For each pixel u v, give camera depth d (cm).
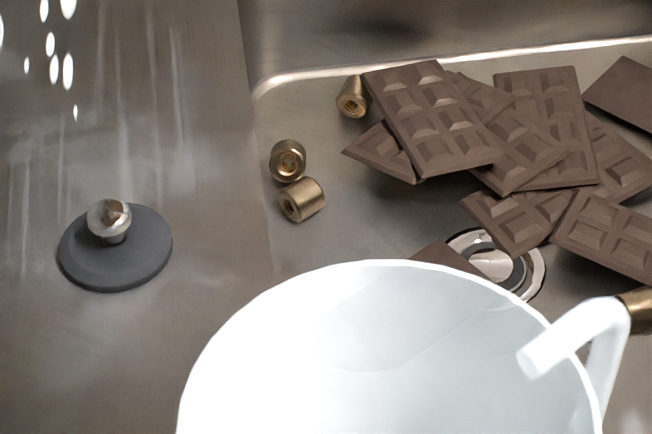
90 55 64.4
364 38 93.4
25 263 54.4
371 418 48.2
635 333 76.8
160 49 64.6
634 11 95.1
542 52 96.2
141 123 60.6
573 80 91.2
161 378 49.9
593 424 47.7
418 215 84.4
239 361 50.3
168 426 48.2
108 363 50.4
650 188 85.6
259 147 89.5
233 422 48.3
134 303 52.6
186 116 60.9
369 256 81.9
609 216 80.8
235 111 61.0
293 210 84.2
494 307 78.4
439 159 82.0
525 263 81.1
